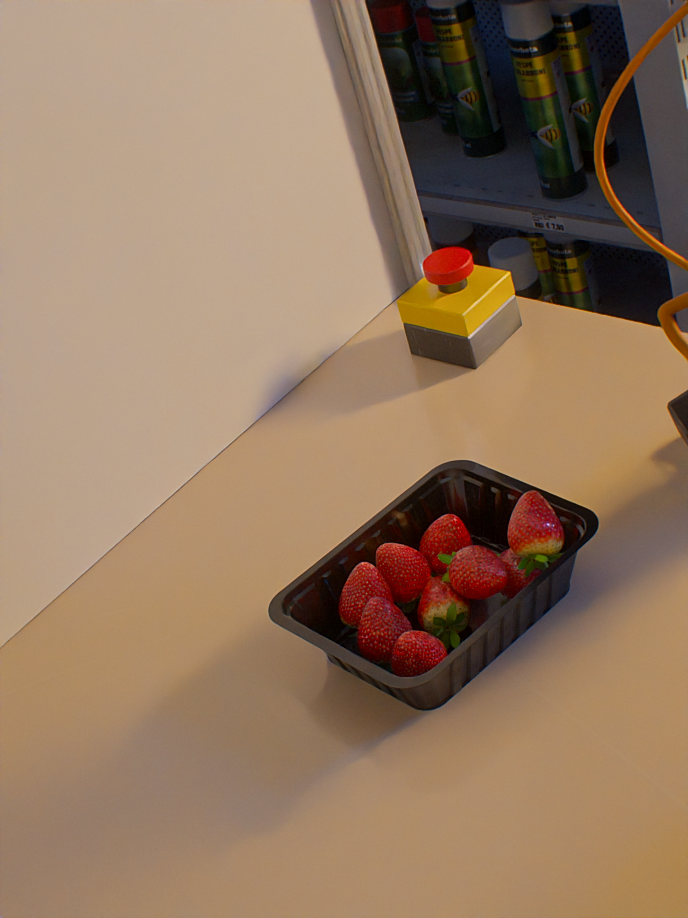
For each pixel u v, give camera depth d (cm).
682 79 192.4
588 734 101.7
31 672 119.6
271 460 132.9
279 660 114.2
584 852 94.5
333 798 102.8
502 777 100.7
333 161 137.1
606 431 125.1
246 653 115.6
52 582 125.0
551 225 228.4
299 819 102.1
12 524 120.8
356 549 114.4
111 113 118.4
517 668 107.8
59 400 121.4
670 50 190.7
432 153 248.8
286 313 137.3
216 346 132.2
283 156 132.6
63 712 115.3
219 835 102.7
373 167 141.0
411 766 103.4
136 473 129.0
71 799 108.3
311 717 109.0
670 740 99.5
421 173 244.5
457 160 245.1
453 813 99.4
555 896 92.5
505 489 115.1
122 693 115.4
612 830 95.2
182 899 99.1
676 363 129.7
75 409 122.8
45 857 104.6
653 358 130.9
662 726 100.6
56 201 116.7
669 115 197.0
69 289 119.6
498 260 234.0
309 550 122.8
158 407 129.0
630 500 118.1
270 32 128.1
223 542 126.1
